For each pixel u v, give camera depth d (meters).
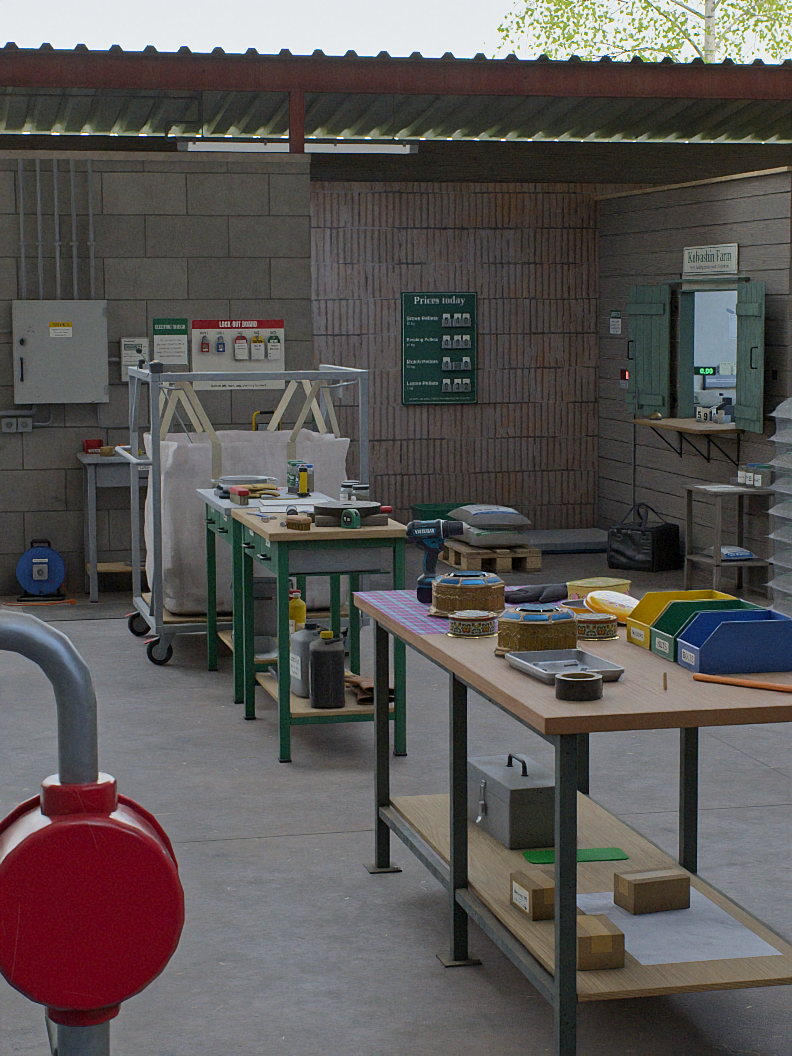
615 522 15.052
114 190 12.441
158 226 12.520
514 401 15.207
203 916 5.977
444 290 15.005
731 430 12.633
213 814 7.162
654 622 5.333
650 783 7.588
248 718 8.779
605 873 5.597
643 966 4.818
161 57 12.518
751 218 12.473
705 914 5.221
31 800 1.347
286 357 12.775
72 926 1.291
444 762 7.948
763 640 5.007
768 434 12.315
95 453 12.383
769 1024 5.070
